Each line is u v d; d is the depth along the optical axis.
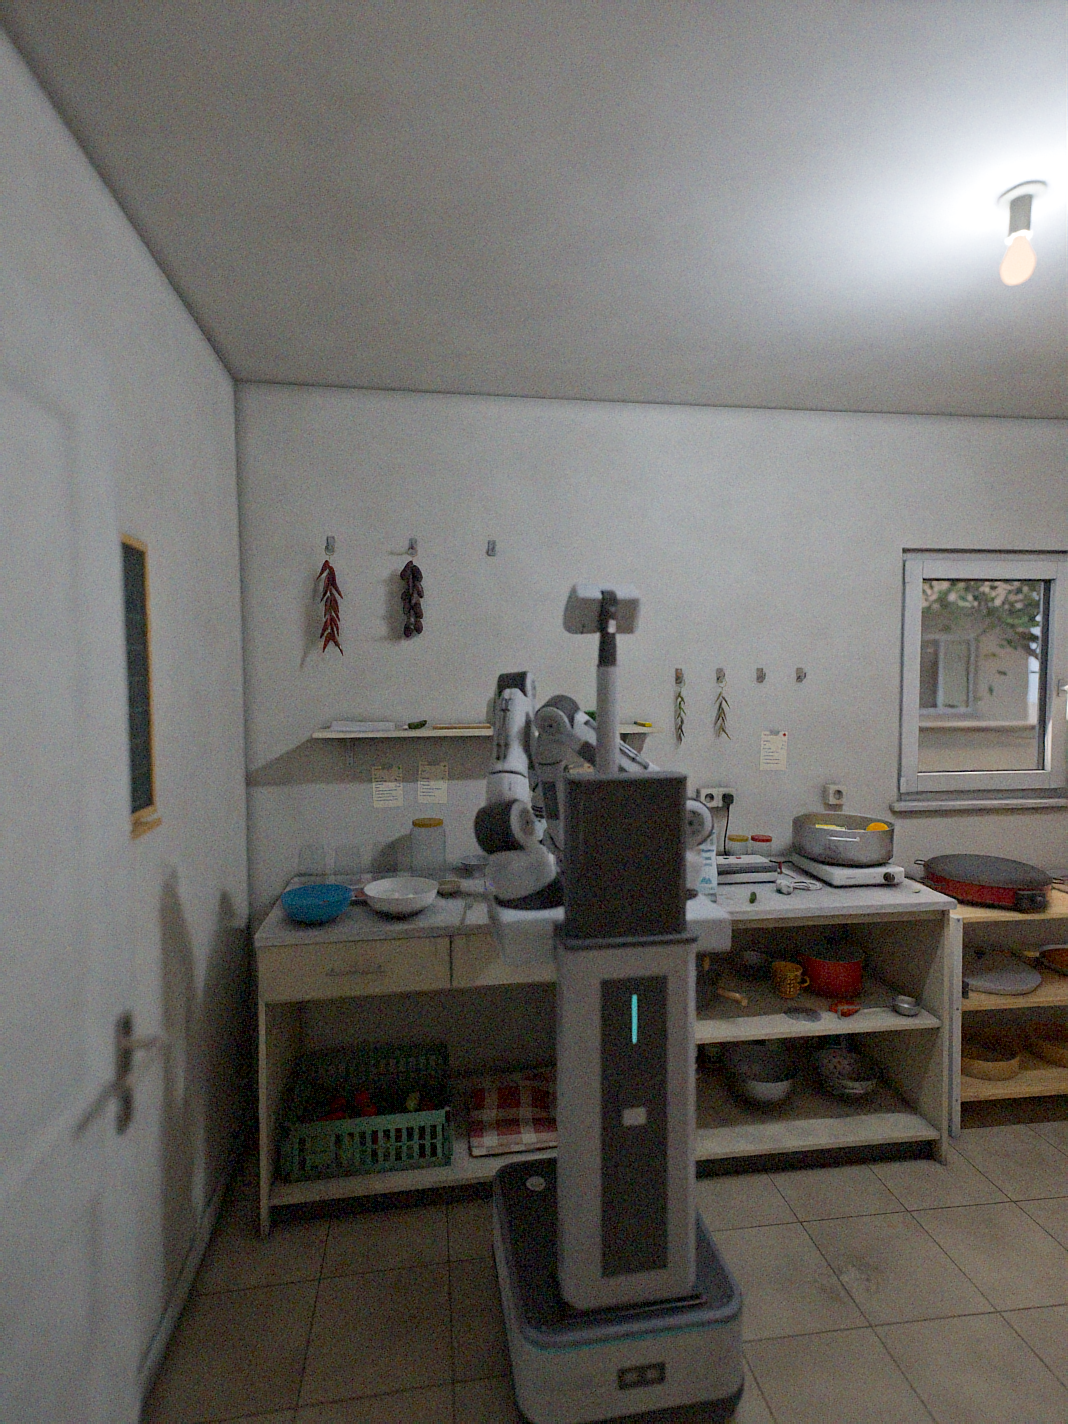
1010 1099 2.774
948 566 2.951
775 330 2.150
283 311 2.027
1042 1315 1.868
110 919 1.075
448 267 1.809
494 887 1.739
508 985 2.176
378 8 1.125
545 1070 2.618
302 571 2.569
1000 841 3.013
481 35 1.169
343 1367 1.722
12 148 1.185
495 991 2.746
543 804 1.956
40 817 0.904
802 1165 2.386
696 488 2.756
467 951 2.123
